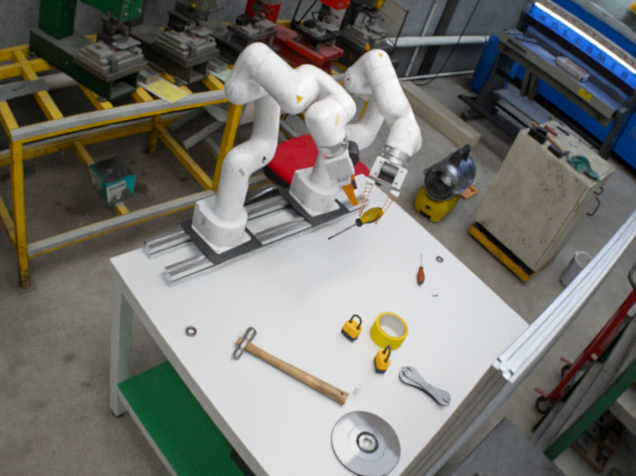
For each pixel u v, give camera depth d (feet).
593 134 19.774
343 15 9.419
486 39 18.242
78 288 7.460
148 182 9.612
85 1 6.204
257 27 7.975
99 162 7.841
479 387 2.270
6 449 5.373
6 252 7.423
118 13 6.041
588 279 2.917
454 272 6.232
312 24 8.495
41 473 5.360
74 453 5.716
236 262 5.270
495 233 10.999
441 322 5.554
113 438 6.051
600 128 18.253
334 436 4.177
